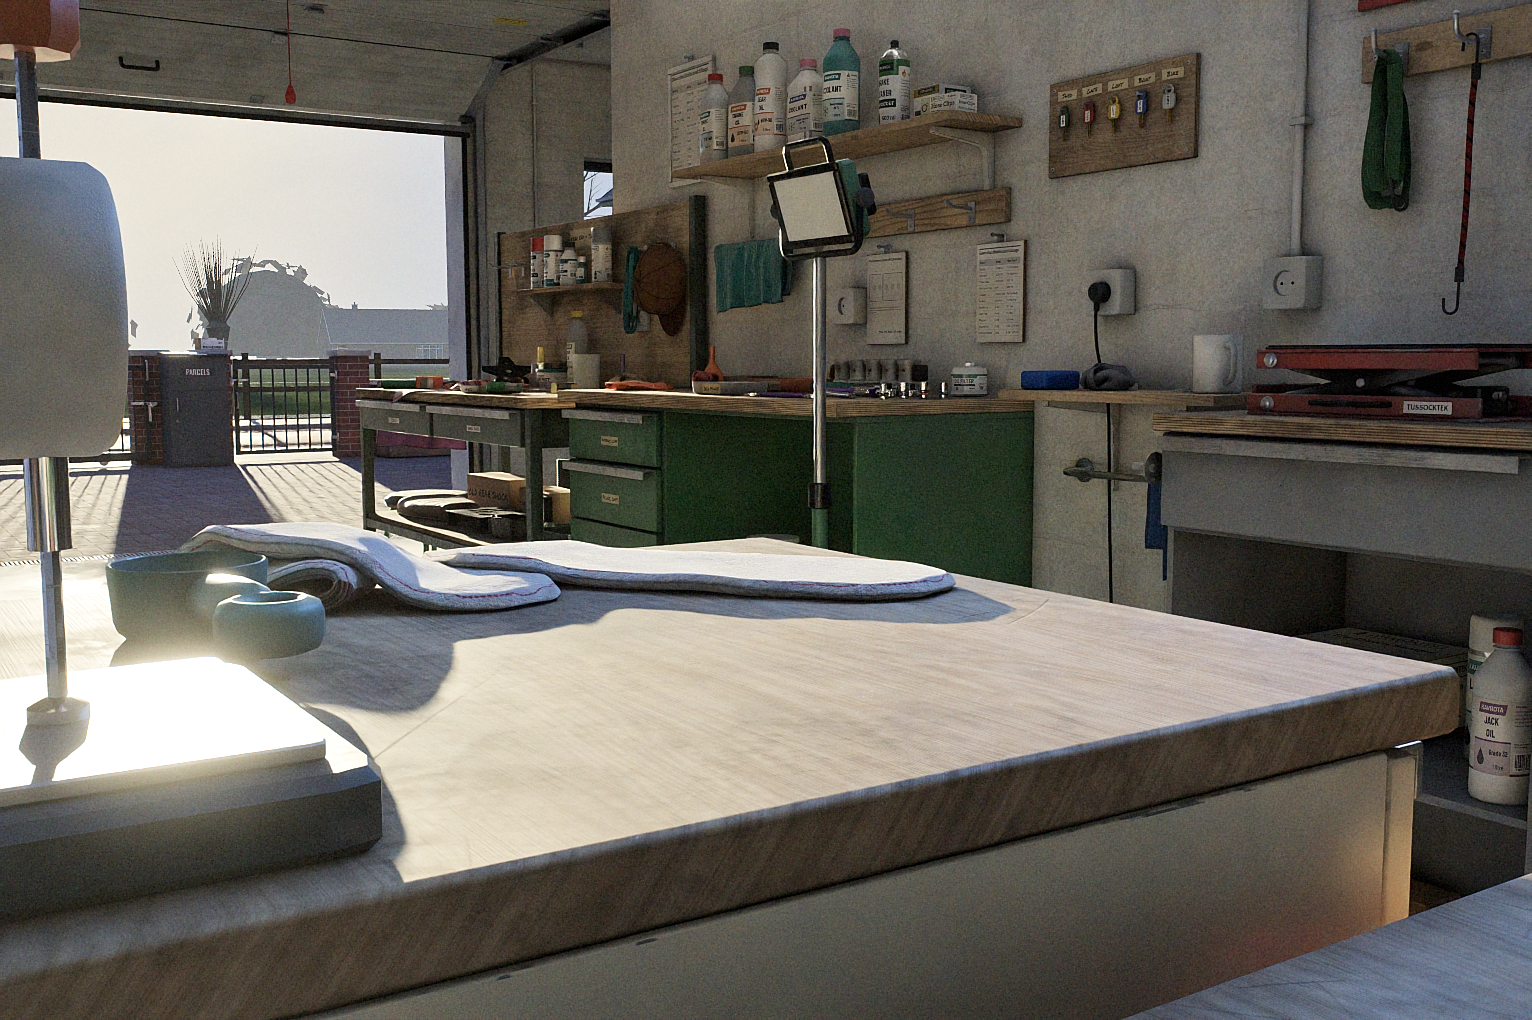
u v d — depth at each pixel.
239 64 6.573
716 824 0.319
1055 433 2.888
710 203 3.941
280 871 0.287
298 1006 0.269
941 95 2.872
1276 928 0.428
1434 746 2.036
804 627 0.545
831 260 3.489
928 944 0.354
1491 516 1.683
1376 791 0.450
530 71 7.674
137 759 0.288
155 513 9.012
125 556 7.144
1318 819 0.435
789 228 2.520
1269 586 2.237
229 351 13.365
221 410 12.932
